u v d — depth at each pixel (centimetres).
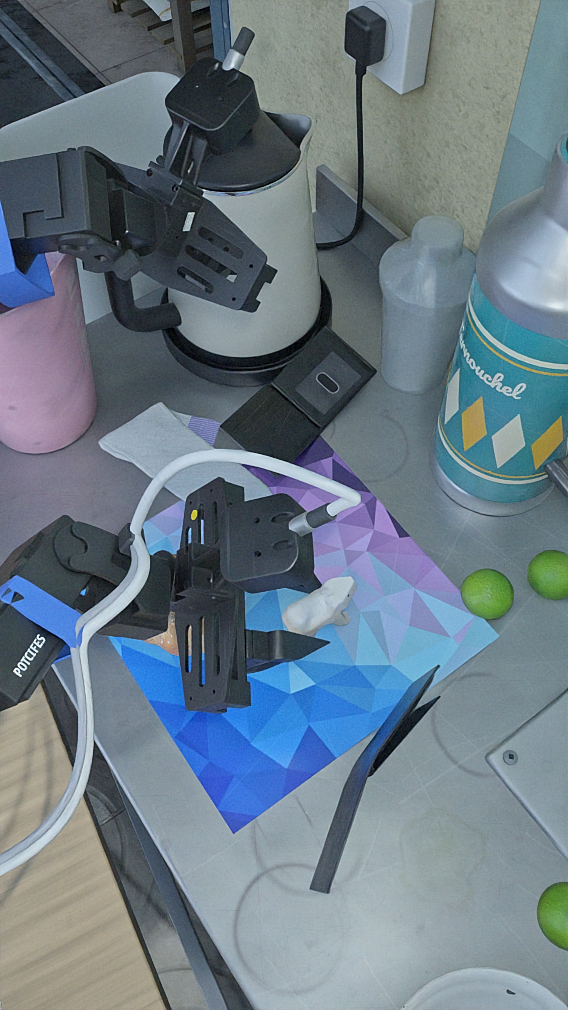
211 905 56.6
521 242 50.8
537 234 49.9
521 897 56.6
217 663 51.6
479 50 65.6
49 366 67.4
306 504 73.1
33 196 43.9
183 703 63.8
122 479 75.0
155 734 62.9
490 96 67.3
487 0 62.1
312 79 87.6
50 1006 62.0
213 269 57.9
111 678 65.3
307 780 61.0
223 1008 104.4
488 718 63.2
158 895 123.4
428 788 60.6
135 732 63.0
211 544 52.3
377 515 72.4
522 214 51.2
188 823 59.5
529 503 71.2
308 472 39.8
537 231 49.9
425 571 69.5
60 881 66.7
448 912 56.2
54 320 64.8
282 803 60.2
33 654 37.9
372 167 87.0
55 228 44.1
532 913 56.1
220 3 134.0
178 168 51.2
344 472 74.8
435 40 69.1
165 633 64.0
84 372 73.4
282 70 91.6
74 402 73.4
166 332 81.3
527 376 56.1
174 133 50.8
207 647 49.9
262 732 62.6
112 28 248.3
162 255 53.6
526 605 68.1
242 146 64.9
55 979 62.9
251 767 61.2
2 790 70.5
